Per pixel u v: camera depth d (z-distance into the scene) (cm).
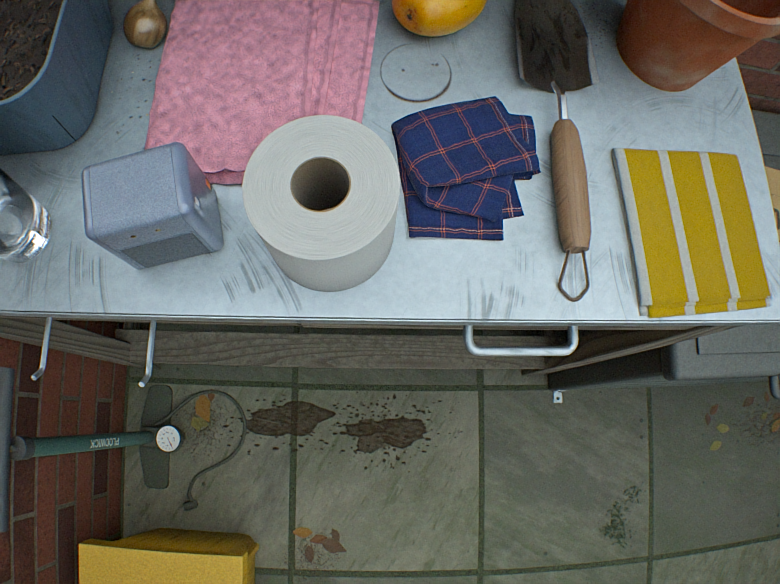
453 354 110.9
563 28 50.0
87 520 103.1
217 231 42.8
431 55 49.8
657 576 117.6
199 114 46.1
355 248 35.0
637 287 44.9
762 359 70.5
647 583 117.4
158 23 47.3
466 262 45.2
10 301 43.8
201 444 123.7
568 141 44.7
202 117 46.1
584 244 43.0
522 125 46.7
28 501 82.5
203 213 39.0
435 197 44.9
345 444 124.5
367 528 120.2
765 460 124.1
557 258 45.5
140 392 126.0
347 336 111.3
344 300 44.4
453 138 45.6
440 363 110.4
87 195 35.8
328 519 120.5
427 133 45.2
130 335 110.5
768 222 46.8
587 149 47.9
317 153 36.5
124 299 44.0
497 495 122.2
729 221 46.1
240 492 121.4
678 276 44.6
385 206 35.7
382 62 49.5
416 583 117.4
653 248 45.1
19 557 77.6
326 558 118.5
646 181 46.5
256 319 44.4
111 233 35.7
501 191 45.1
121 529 118.6
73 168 46.7
